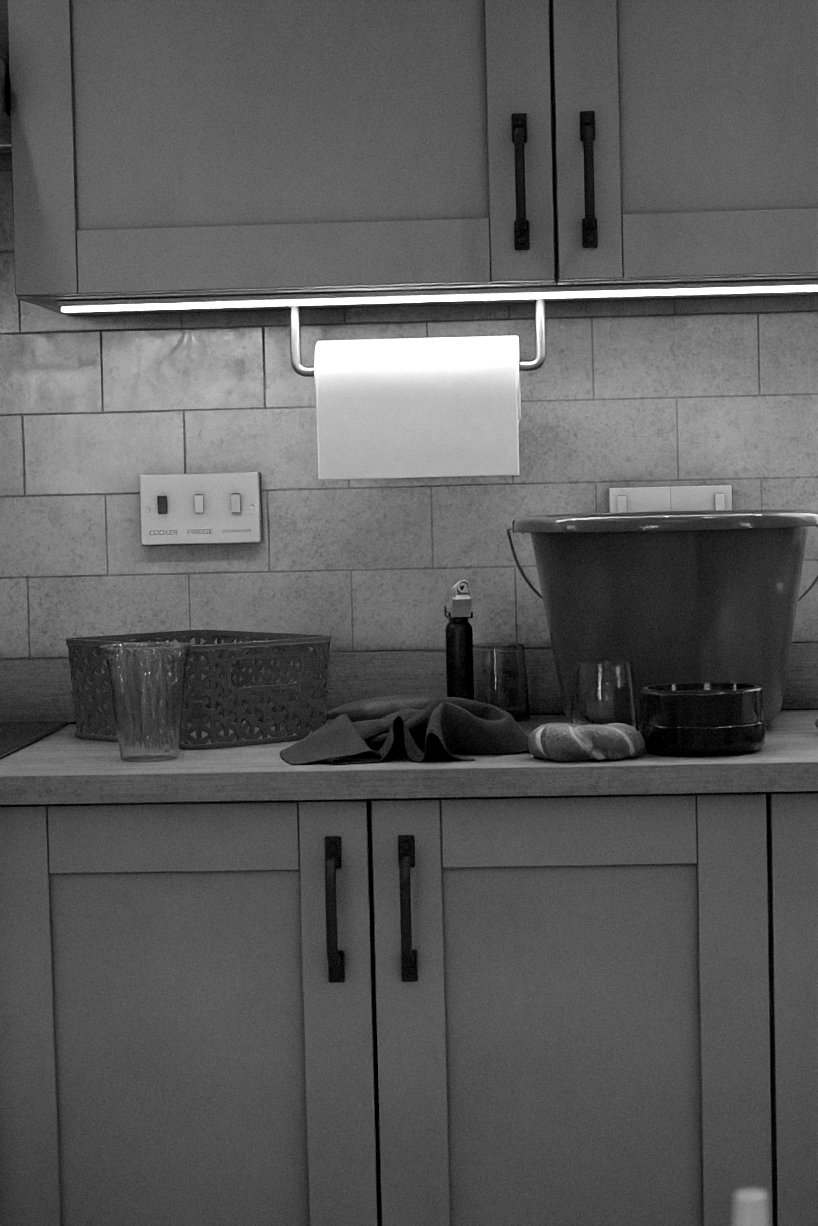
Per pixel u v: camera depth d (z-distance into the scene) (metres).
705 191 2.869
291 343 3.013
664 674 2.852
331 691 3.219
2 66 2.878
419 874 2.655
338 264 2.890
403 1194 2.672
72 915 2.685
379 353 2.974
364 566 3.223
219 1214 2.692
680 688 2.767
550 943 2.658
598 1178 2.667
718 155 2.866
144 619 3.242
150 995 2.685
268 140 2.894
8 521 3.246
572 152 2.869
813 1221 2.649
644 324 3.189
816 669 3.183
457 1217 2.677
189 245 2.898
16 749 2.904
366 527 3.221
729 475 3.192
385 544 3.220
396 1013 2.664
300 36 2.887
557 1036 2.662
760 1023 2.642
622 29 2.866
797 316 3.177
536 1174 2.670
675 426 3.192
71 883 2.684
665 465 3.195
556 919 2.656
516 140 2.828
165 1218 2.695
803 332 3.178
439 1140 2.667
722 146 2.866
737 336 3.183
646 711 2.707
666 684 2.775
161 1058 2.687
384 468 2.968
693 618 2.838
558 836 2.645
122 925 2.683
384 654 3.213
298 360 3.013
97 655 3.003
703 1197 2.655
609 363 3.193
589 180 2.824
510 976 2.662
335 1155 2.674
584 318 3.193
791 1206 2.650
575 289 2.923
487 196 2.883
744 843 2.634
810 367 3.179
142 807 2.669
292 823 2.660
